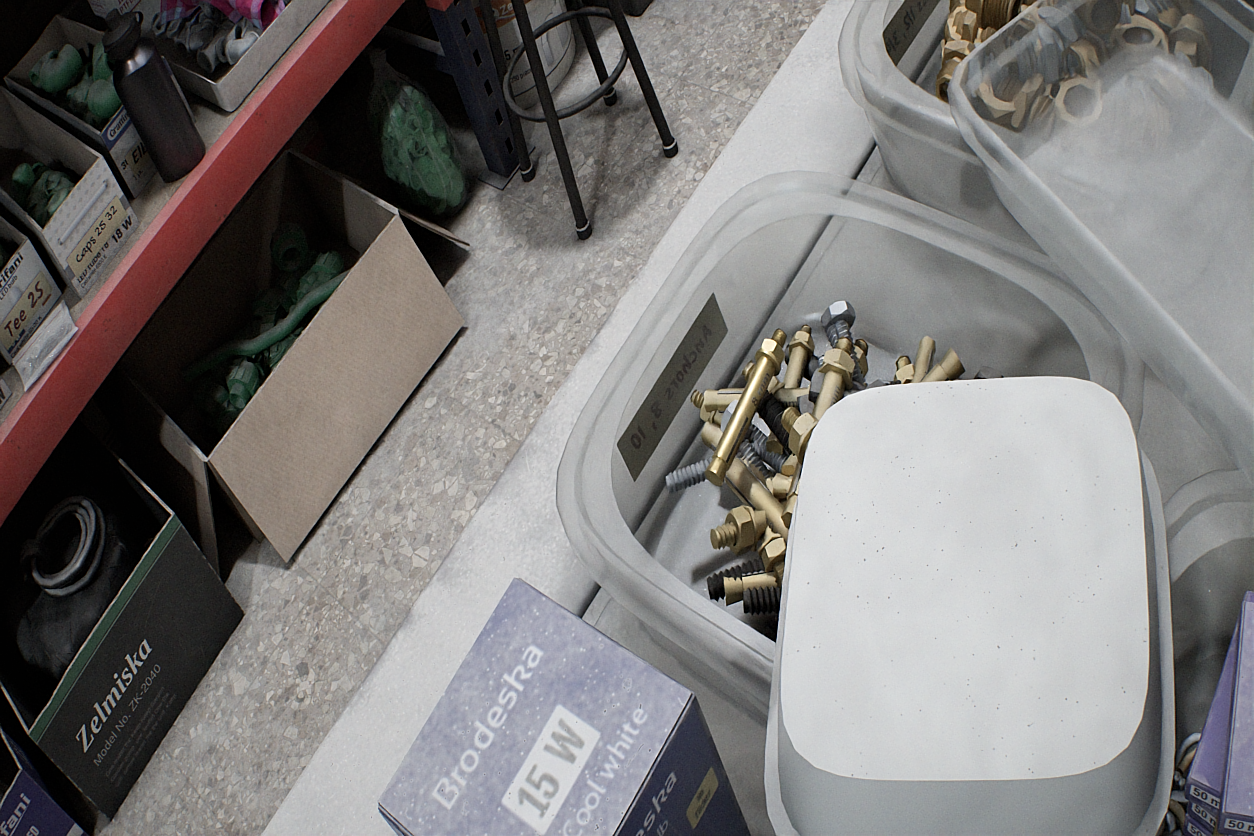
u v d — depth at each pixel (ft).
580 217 6.173
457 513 5.572
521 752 1.122
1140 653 1.064
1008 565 1.155
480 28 6.219
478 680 1.176
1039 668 1.089
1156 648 1.119
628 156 6.475
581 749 1.103
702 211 2.060
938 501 1.218
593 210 6.339
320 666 5.366
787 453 1.653
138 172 5.243
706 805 1.172
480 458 5.700
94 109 5.251
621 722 1.103
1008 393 1.256
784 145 2.082
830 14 2.231
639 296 2.003
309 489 5.759
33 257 4.908
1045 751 1.048
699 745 1.128
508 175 6.679
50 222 4.774
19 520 5.759
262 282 6.744
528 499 1.857
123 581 5.457
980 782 1.063
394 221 5.946
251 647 5.554
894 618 1.168
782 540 1.552
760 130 2.120
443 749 1.147
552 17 6.807
